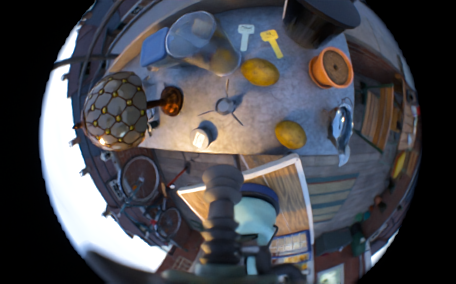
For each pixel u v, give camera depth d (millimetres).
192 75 335
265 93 302
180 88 362
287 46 235
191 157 1616
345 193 1143
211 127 381
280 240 374
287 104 295
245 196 276
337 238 1187
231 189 51
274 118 319
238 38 260
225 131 373
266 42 247
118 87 132
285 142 271
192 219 2410
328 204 1292
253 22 228
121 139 162
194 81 341
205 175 63
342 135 233
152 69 328
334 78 170
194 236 2486
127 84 149
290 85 275
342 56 139
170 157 1754
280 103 300
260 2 174
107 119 124
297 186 270
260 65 219
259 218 207
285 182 276
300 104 284
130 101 156
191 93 358
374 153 804
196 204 414
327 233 1480
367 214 947
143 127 204
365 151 872
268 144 350
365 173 937
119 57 286
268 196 259
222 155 1461
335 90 234
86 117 93
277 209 265
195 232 2626
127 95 150
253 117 335
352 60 412
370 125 467
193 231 2655
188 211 2281
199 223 2390
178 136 432
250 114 334
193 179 1776
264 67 219
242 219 220
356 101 768
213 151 411
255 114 330
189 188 396
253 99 317
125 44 1246
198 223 2380
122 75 143
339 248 982
